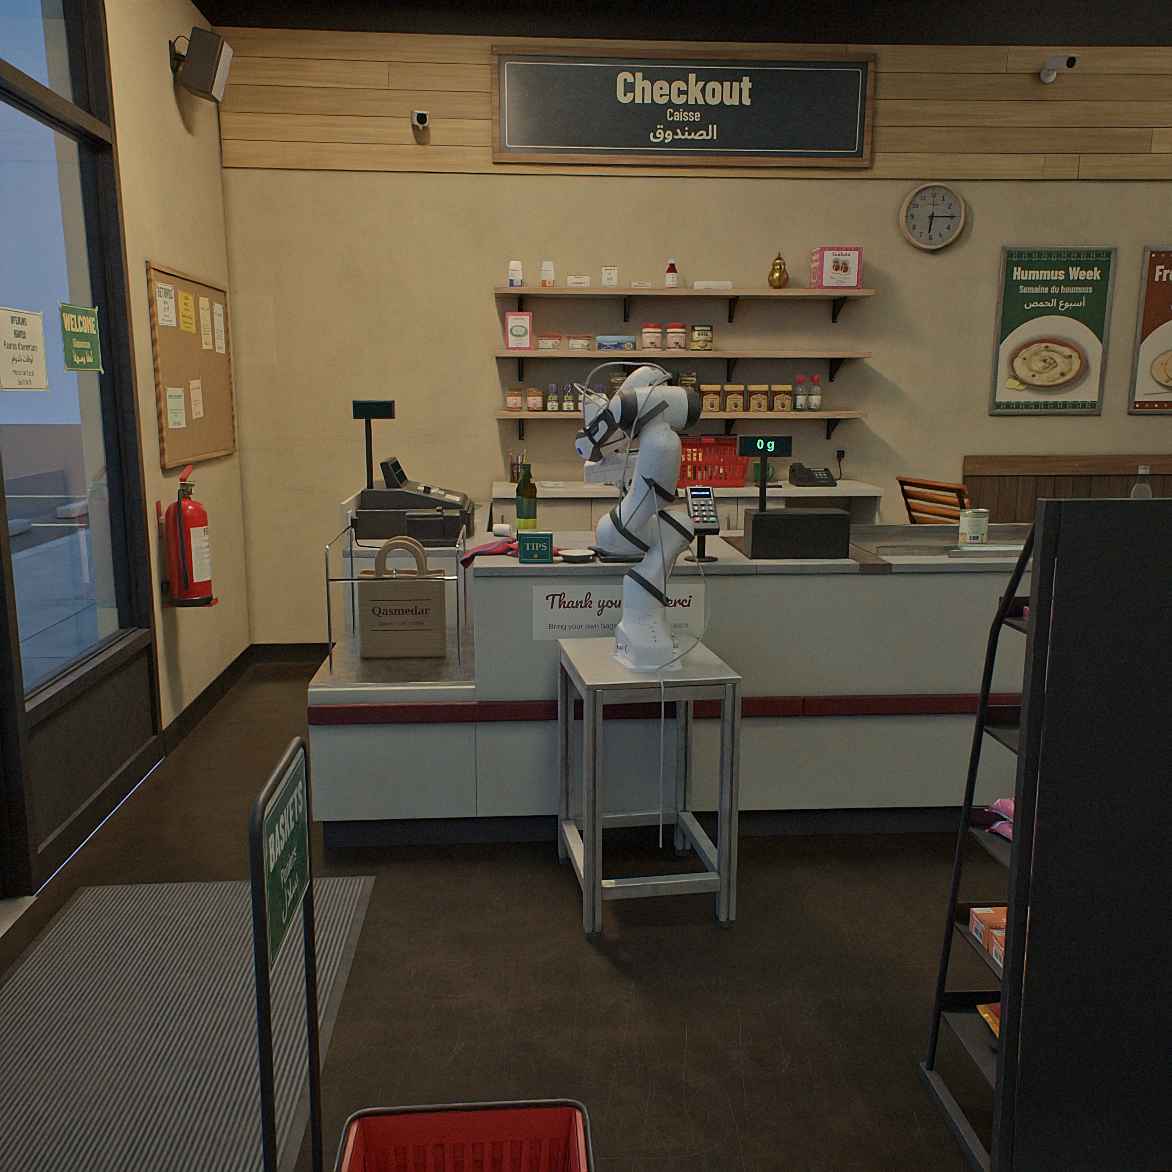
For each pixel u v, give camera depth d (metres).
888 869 3.108
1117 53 5.094
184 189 4.355
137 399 3.769
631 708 3.162
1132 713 1.709
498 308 5.118
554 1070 2.199
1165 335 5.360
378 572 3.369
